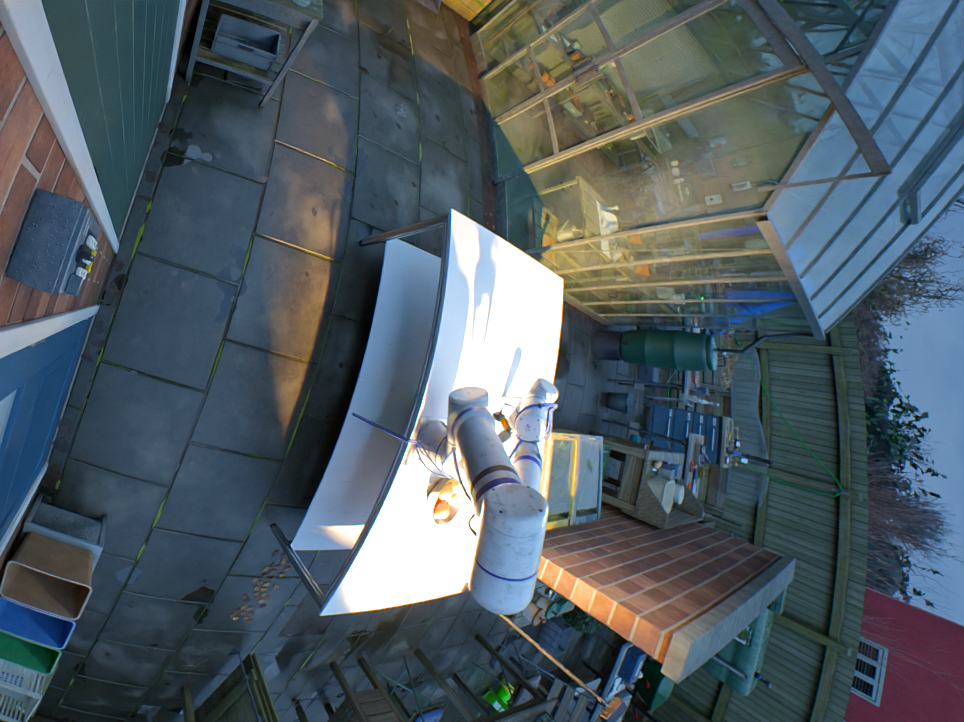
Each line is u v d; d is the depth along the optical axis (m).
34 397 0.855
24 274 0.435
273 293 1.764
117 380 1.683
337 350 1.700
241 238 1.819
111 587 1.417
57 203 0.453
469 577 0.283
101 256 1.350
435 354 0.970
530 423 0.486
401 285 1.536
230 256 1.801
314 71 2.031
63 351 1.125
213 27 1.773
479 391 0.712
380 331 1.493
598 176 1.936
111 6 0.481
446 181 1.896
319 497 1.329
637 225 1.394
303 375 1.680
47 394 1.072
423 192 1.877
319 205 1.855
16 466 0.874
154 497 1.554
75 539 1.247
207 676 1.197
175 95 1.978
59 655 0.856
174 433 1.628
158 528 1.517
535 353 0.941
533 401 0.531
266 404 1.654
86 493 1.558
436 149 1.943
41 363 0.827
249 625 1.317
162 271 1.787
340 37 2.104
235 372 1.690
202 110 1.959
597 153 1.948
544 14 1.551
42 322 0.657
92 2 0.405
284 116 1.960
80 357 1.704
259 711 0.764
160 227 1.829
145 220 1.841
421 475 0.873
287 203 1.857
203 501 1.547
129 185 1.531
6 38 0.258
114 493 1.559
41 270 0.437
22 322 0.568
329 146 1.927
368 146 1.931
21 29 0.252
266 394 1.664
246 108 1.965
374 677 0.938
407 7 2.233
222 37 1.586
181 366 1.696
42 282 0.434
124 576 1.438
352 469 1.353
